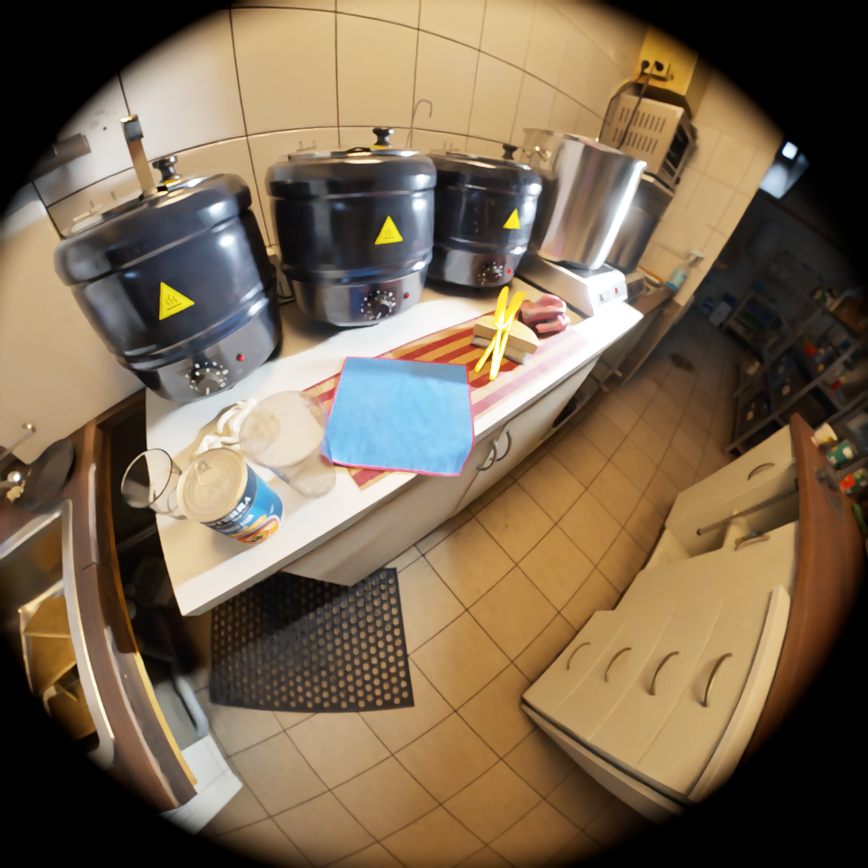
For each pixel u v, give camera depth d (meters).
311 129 0.370
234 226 0.269
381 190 0.315
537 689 0.726
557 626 0.968
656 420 1.720
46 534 0.268
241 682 0.734
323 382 0.478
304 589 1.009
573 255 0.643
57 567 0.310
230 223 0.263
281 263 0.439
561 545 1.186
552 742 0.669
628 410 1.748
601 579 1.087
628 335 1.094
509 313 0.534
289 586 0.998
